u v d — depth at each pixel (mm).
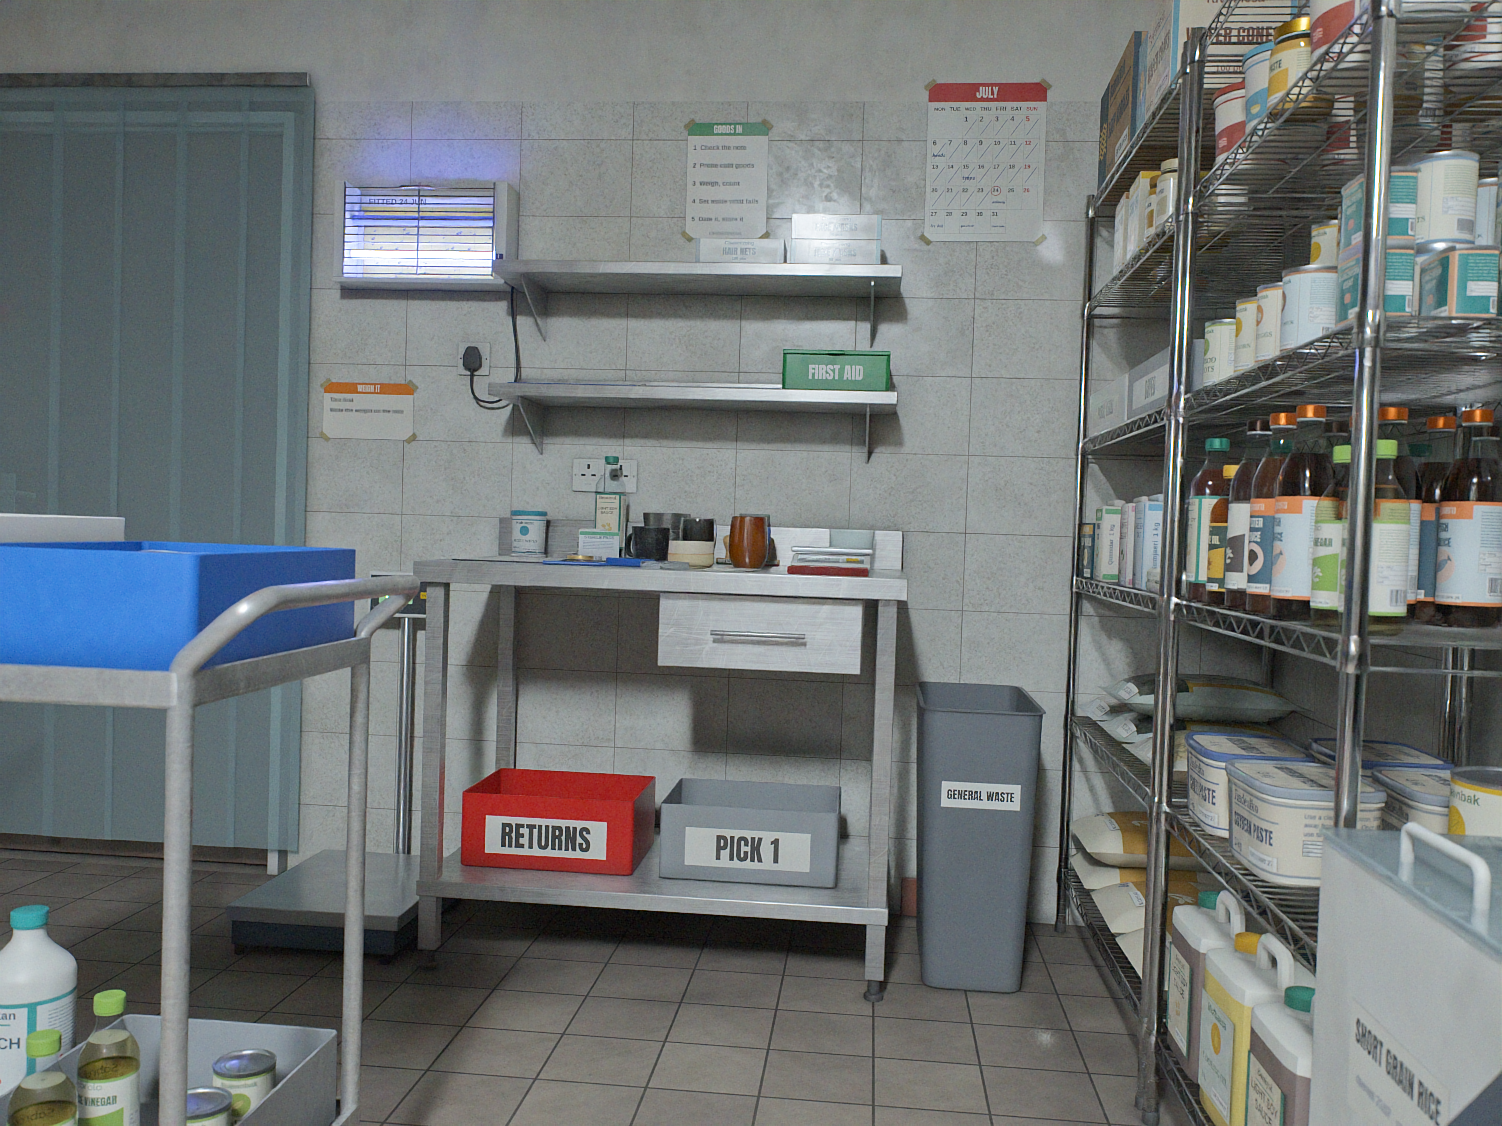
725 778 3286
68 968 1580
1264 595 1685
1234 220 2129
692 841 2791
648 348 3274
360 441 3359
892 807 3245
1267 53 1784
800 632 2646
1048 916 3213
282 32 3349
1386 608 1362
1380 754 1927
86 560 1249
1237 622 3146
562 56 3275
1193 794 1989
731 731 3281
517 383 3047
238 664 1308
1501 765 1999
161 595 1242
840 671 2640
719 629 2663
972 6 3168
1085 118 3148
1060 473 3179
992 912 2702
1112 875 2868
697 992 2660
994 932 2704
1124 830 2886
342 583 1393
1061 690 3194
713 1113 2114
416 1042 2359
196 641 1211
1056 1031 2515
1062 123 3154
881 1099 2187
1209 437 2803
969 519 3204
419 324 3334
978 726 2679
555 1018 2495
